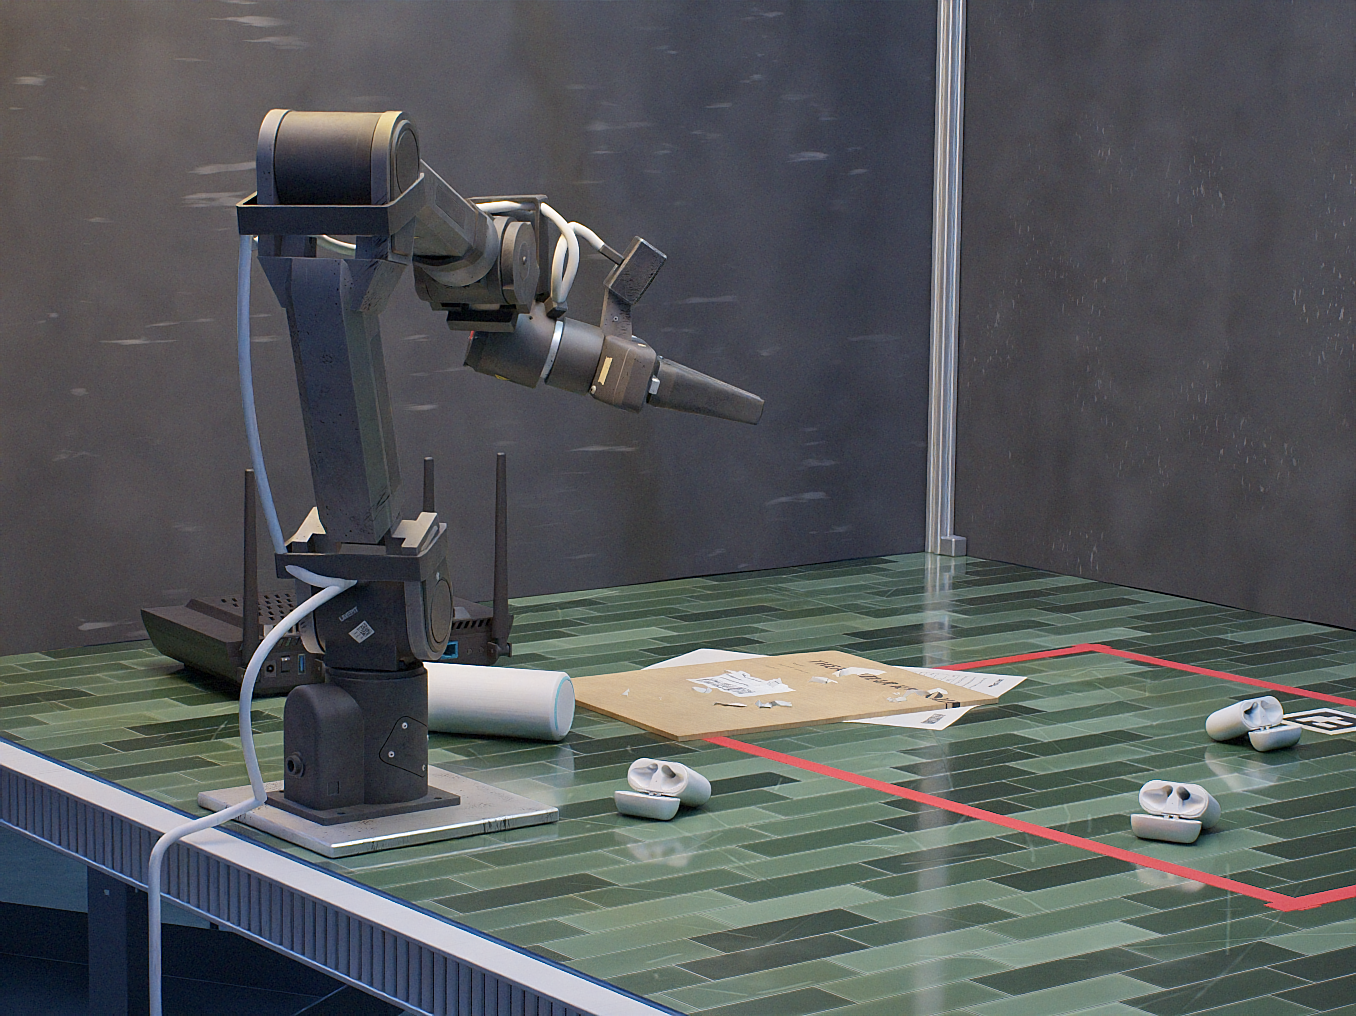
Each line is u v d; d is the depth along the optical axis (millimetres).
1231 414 2793
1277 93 2719
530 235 2163
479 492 2777
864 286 3017
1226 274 2785
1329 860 1928
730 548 2958
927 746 2231
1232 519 2801
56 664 2486
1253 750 2230
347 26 2641
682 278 2885
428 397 2735
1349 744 2253
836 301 2995
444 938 1748
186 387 2591
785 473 2981
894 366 3051
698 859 1913
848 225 2993
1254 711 2245
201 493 2610
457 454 2759
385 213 1856
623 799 2011
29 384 2503
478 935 1756
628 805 2010
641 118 2832
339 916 1815
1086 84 2900
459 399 2754
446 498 2759
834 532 3031
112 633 2580
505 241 2130
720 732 2253
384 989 1788
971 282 3041
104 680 2426
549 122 2775
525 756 2184
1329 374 2704
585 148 2801
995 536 3047
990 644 2616
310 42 2622
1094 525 2936
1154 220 2850
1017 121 2980
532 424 2801
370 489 1928
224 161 2587
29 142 2479
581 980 1673
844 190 2985
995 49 2992
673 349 2888
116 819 2029
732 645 2599
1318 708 2376
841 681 2429
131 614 2587
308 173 1870
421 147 2700
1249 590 2789
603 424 2847
